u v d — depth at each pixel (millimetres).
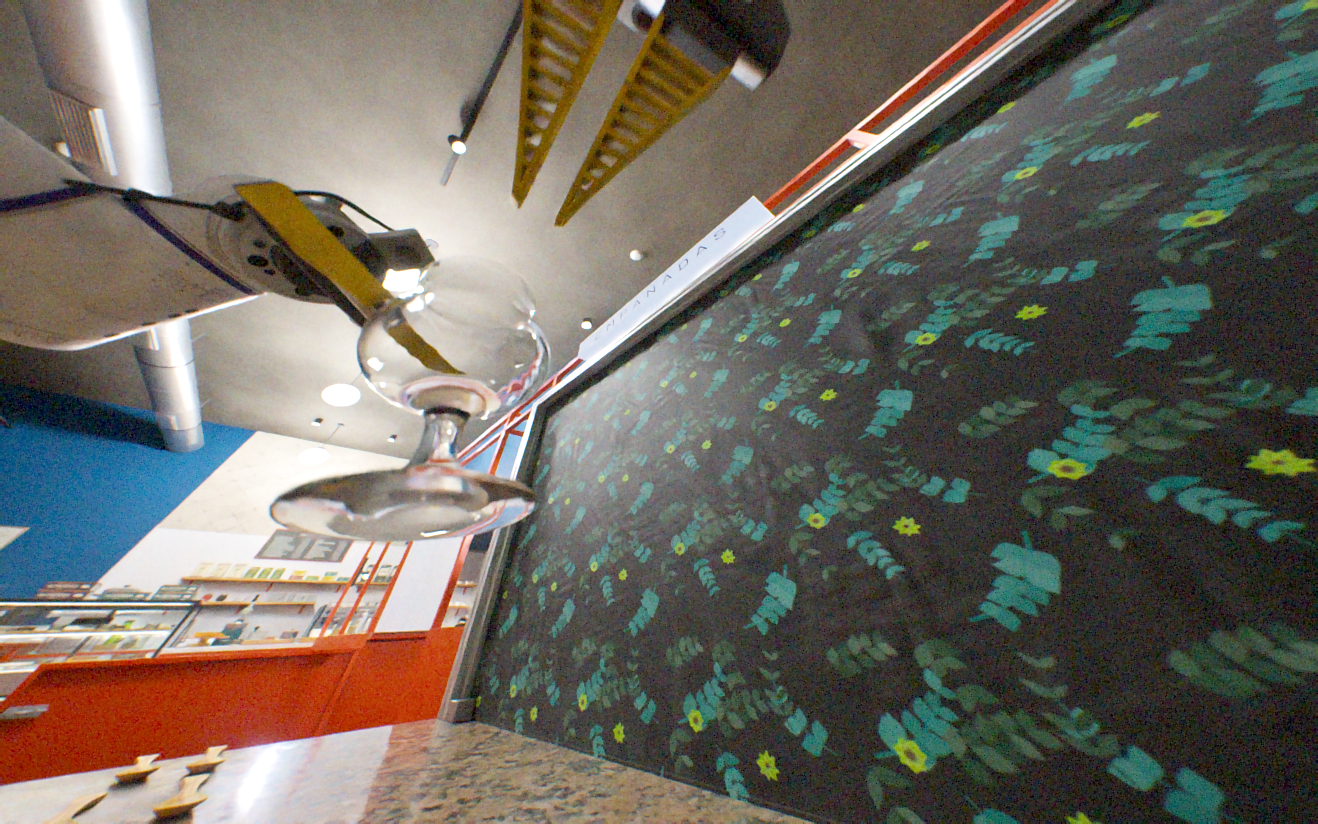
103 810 363
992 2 1902
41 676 1368
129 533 4192
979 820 237
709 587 469
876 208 621
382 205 2690
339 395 3625
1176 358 281
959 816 243
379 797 368
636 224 2884
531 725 567
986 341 386
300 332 3771
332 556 5144
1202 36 390
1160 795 200
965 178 518
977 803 241
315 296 293
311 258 169
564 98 150
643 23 201
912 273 498
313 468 5645
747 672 384
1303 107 304
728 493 528
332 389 3618
